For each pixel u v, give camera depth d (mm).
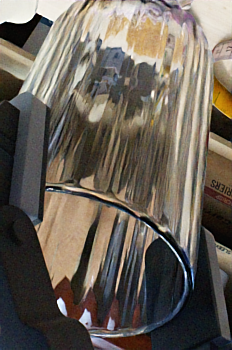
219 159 1733
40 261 127
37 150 149
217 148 1721
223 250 1544
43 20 1890
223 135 1904
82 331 118
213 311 173
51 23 1890
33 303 119
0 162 142
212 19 422
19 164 144
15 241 124
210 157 1731
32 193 139
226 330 172
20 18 432
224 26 422
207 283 180
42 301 121
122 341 1369
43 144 152
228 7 406
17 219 126
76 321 120
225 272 1637
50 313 120
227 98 474
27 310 117
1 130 149
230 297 1777
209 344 169
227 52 421
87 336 118
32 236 129
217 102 467
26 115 156
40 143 152
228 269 1611
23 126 154
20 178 140
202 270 184
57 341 111
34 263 125
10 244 123
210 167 1715
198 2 415
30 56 1709
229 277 1653
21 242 124
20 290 118
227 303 1830
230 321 1958
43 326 113
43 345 109
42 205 139
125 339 1373
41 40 1854
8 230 125
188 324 175
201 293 179
